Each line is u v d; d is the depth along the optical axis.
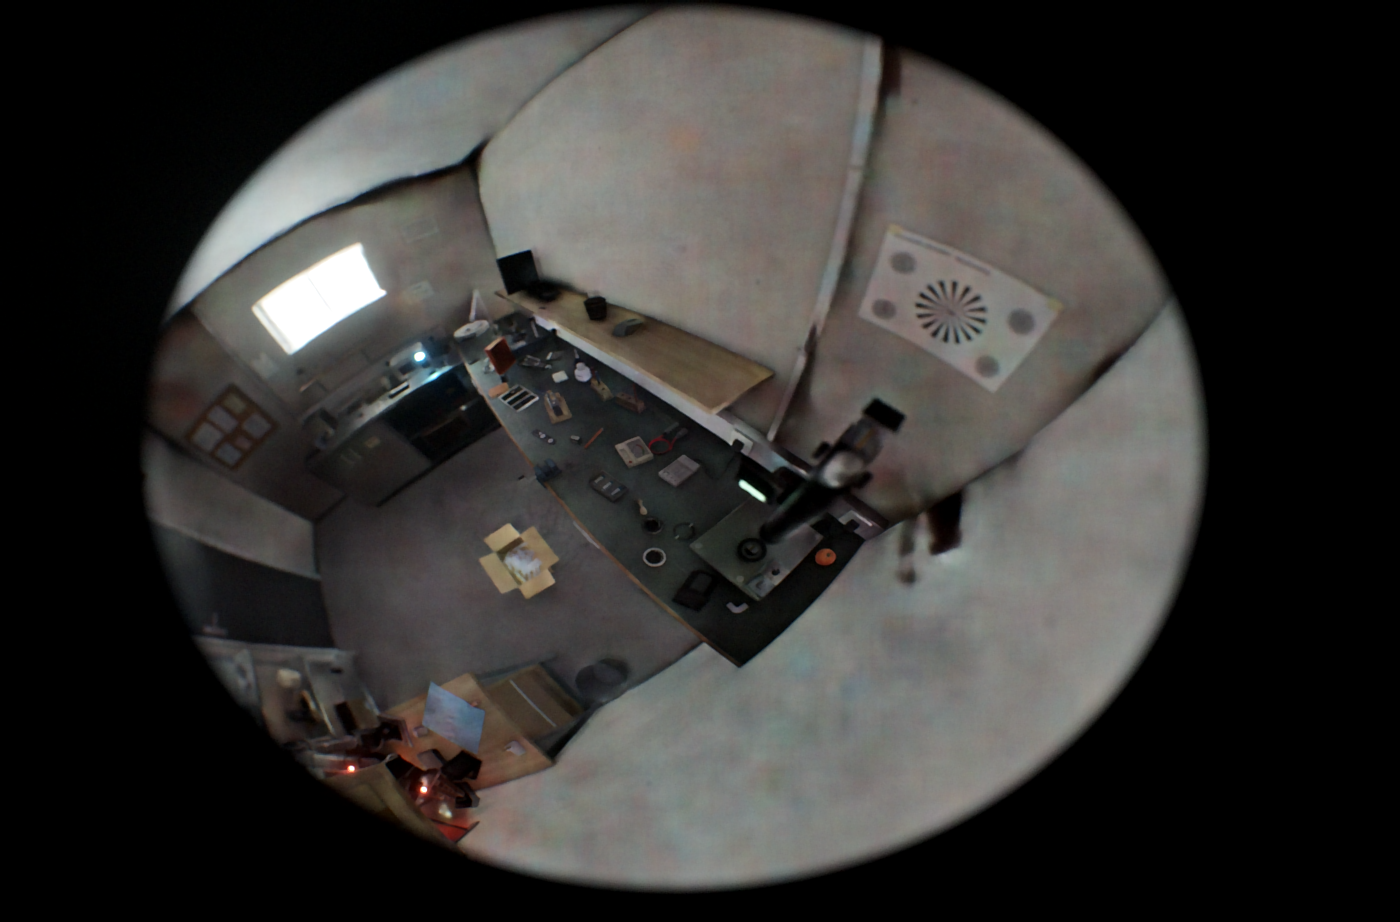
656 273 0.729
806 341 0.547
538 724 0.702
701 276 0.632
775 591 0.734
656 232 0.600
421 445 1.893
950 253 0.221
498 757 0.335
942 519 0.442
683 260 0.626
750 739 0.232
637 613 1.383
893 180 0.189
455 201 0.978
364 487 1.475
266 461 0.906
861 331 0.451
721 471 1.012
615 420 1.173
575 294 1.114
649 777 0.209
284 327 0.699
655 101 0.229
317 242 0.516
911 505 0.596
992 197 0.107
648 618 1.364
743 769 0.162
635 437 1.071
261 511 0.856
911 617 0.280
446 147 0.450
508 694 0.795
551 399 1.134
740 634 0.653
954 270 0.236
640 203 0.541
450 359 1.613
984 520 0.295
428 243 1.107
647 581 0.767
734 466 1.024
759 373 0.691
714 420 0.979
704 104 0.206
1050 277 0.121
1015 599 0.134
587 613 1.371
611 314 0.932
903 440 0.525
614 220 0.649
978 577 0.218
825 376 0.592
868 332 0.441
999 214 0.119
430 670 0.957
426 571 1.430
